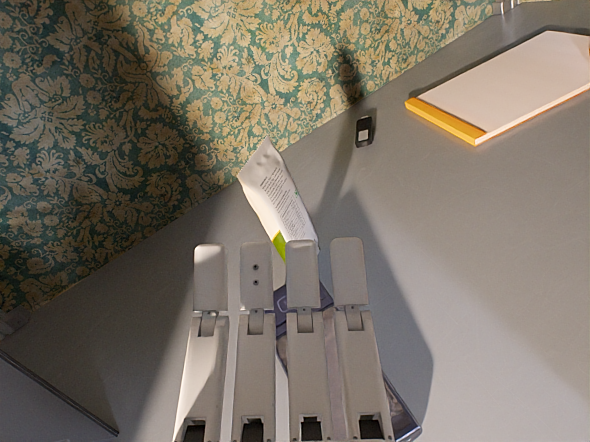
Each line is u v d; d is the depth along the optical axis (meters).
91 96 0.646
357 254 0.167
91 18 0.605
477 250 0.444
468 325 0.382
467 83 0.713
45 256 0.716
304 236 0.482
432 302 0.417
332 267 0.169
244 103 0.761
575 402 0.302
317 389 0.141
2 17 0.560
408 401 0.351
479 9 0.911
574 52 0.649
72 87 0.630
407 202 0.552
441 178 0.562
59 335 0.650
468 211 0.494
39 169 0.656
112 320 0.622
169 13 0.647
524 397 0.318
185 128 0.732
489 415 0.318
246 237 0.647
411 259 0.472
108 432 0.441
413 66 0.892
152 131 0.709
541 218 0.442
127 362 0.536
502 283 0.401
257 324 0.161
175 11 0.649
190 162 0.762
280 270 0.552
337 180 0.665
